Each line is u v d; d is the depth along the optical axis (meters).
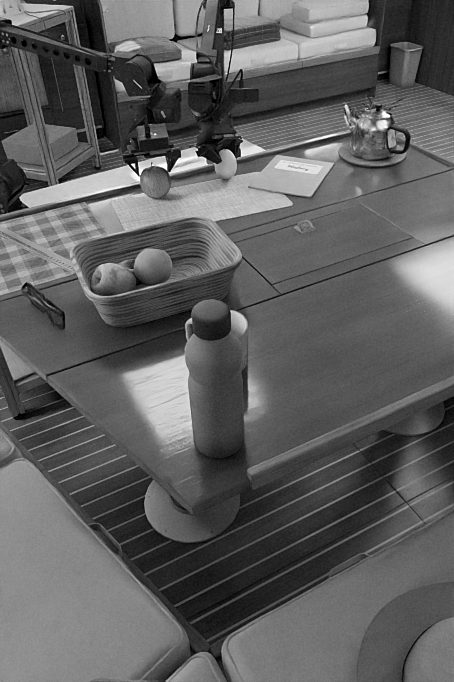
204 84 1.423
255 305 1.113
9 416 1.892
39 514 1.089
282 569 1.459
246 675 0.870
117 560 1.023
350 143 1.632
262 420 0.887
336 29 3.850
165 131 1.276
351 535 1.525
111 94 3.366
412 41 4.371
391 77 4.427
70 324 1.085
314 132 3.735
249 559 1.482
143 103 1.352
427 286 1.145
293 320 1.074
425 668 0.792
